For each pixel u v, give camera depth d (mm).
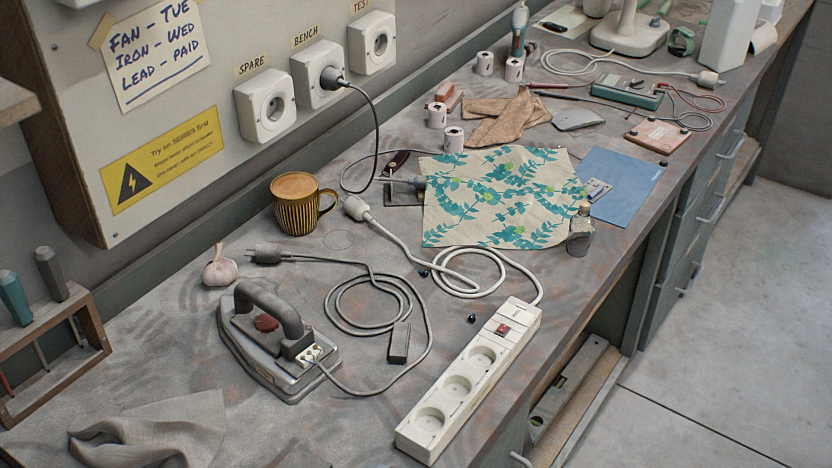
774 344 2281
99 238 1006
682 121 1620
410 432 965
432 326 1161
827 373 2196
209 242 1292
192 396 1056
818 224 2721
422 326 1161
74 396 1058
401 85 1616
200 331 1152
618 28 1859
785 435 2032
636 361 2229
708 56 1785
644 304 1880
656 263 1792
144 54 944
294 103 1160
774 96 2664
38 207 1030
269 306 1033
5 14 825
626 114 1642
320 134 1498
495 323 1111
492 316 1123
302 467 860
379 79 1598
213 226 1285
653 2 2248
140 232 1200
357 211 1336
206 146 1094
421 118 1627
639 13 1957
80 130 910
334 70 1188
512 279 1242
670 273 1911
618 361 2002
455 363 1053
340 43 1263
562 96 1687
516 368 1098
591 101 1677
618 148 1540
